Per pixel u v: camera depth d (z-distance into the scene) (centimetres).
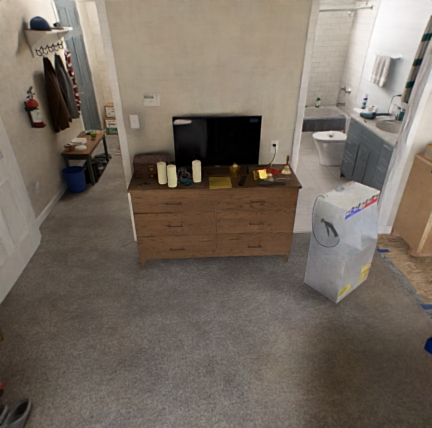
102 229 366.7
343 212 242.7
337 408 208.2
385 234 361.2
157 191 270.0
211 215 286.2
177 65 270.6
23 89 356.4
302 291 287.8
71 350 240.3
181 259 322.9
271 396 212.5
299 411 205.8
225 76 276.6
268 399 210.9
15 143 335.2
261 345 242.4
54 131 420.6
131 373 224.9
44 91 401.0
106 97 641.1
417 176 316.0
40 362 233.9
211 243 300.6
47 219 383.7
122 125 289.6
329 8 546.4
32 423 204.5
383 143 366.9
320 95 609.0
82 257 326.1
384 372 228.4
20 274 306.9
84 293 285.8
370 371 228.4
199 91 280.9
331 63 584.6
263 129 299.9
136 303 275.7
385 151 364.8
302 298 281.0
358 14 538.6
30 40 374.0
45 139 396.2
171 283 295.0
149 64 269.2
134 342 244.6
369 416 206.0
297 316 264.9
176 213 283.1
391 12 455.5
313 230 269.5
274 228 296.7
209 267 313.0
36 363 233.5
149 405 208.0
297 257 326.5
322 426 200.0
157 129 294.3
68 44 485.5
